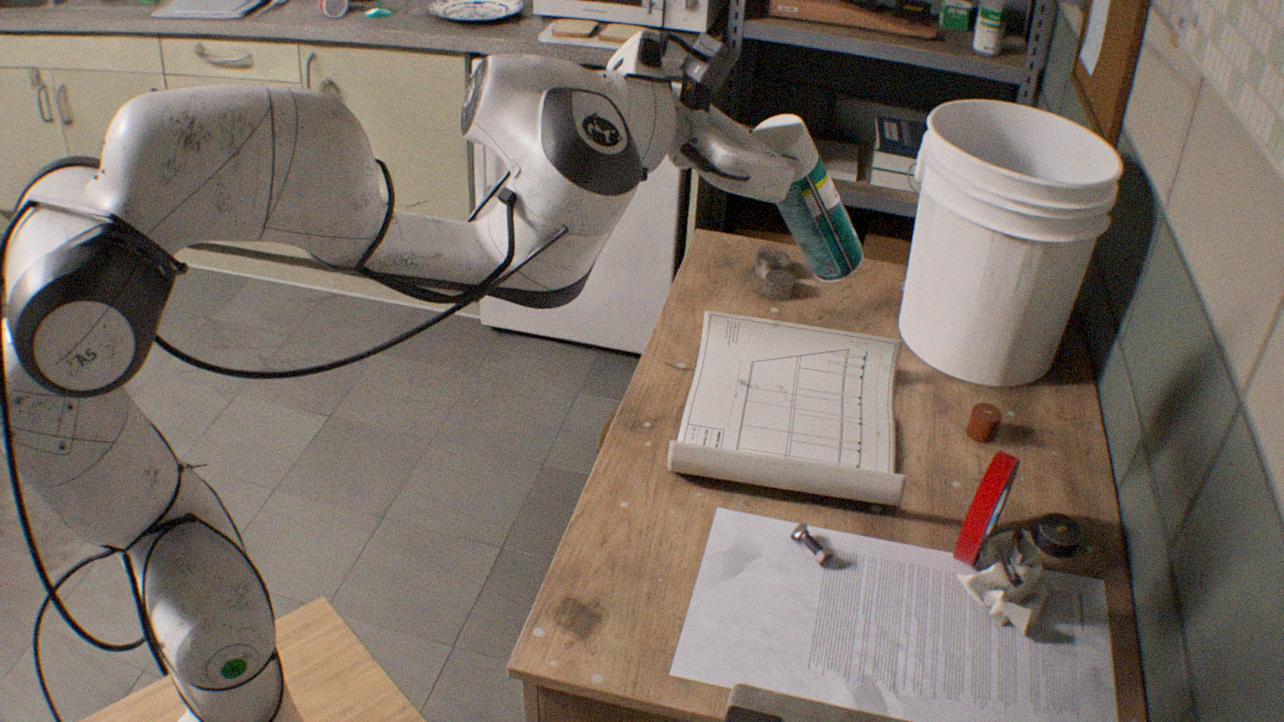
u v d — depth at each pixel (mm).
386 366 2812
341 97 2634
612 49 2340
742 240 1819
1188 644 936
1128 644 1074
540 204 778
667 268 2651
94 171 665
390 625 2071
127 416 715
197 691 869
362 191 678
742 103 2950
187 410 2616
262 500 2354
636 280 2698
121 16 2645
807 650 1076
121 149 589
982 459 1346
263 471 2438
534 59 818
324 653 1188
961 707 1010
